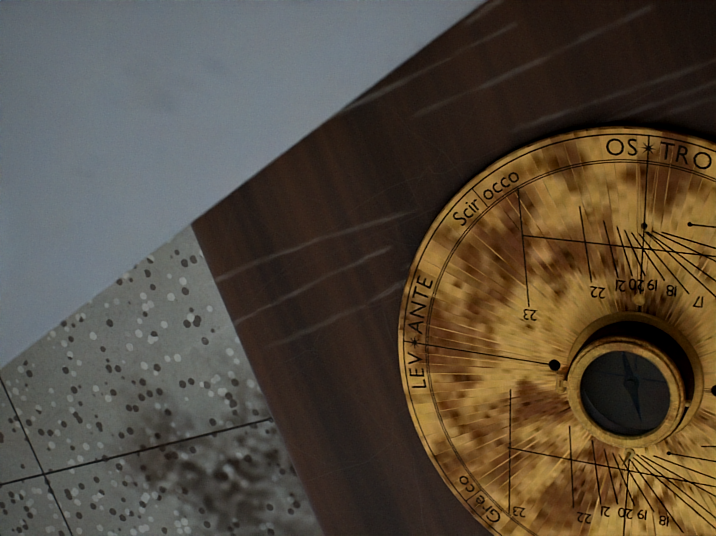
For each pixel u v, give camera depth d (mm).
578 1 245
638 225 251
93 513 1470
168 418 1392
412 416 281
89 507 1470
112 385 1407
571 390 257
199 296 1333
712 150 241
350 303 281
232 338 1333
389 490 291
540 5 248
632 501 268
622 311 257
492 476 278
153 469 1420
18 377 1454
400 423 285
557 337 263
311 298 284
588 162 251
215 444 1379
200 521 1416
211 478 1394
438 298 271
